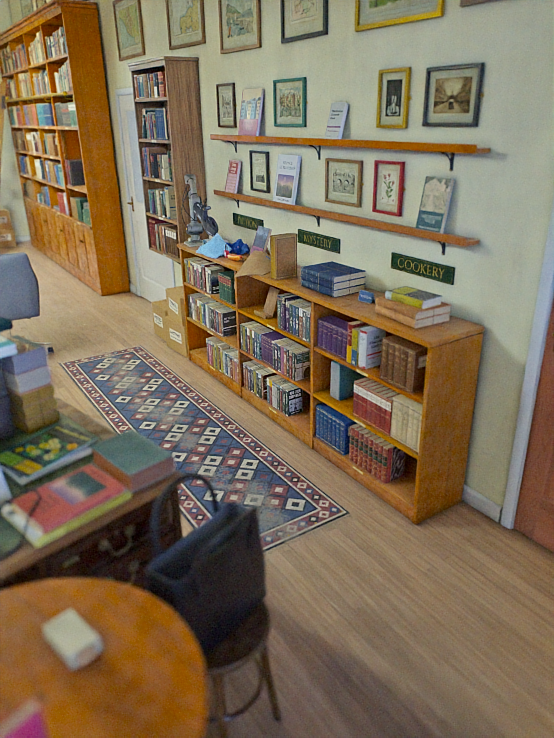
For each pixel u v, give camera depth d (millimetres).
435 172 2711
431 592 2449
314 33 3153
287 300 3422
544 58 2169
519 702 1988
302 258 3759
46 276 7424
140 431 3728
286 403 3680
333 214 3245
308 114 3382
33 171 8130
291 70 3420
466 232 2641
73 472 1845
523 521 2746
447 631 2264
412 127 2764
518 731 1896
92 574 1764
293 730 1911
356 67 2979
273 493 3097
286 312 3432
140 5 4879
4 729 915
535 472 2626
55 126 6560
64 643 1278
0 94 7955
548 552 2659
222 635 1661
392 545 2718
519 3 2201
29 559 1565
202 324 4483
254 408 4005
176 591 1474
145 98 4603
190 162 4508
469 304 2719
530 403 2550
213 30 4030
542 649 2182
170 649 1303
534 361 2483
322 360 3312
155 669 1257
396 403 2801
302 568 2590
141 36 4959
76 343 5209
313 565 2606
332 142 3116
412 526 2841
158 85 4400
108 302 6344
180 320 4772
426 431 2655
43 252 8642
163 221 5105
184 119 4377
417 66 2660
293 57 3378
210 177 4547
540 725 1913
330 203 3398
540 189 2299
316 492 3099
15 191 9254
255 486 3157
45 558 1630
